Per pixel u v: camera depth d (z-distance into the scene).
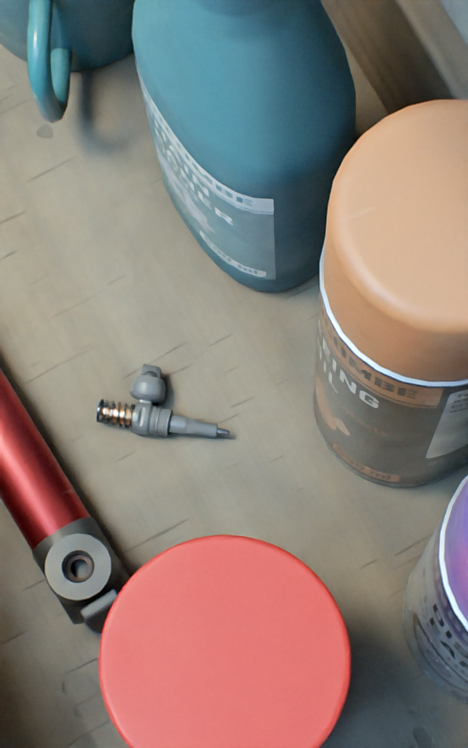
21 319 0.598
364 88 0.617
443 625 0.450
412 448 0.510
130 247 0.604
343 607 0.566
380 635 0.563
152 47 0.478
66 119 0.619
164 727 0.464
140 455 0.583
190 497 0.578
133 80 0.622
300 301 0.596
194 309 0.597
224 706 0.465
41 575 0.573
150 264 0.602
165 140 0.529
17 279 0.603
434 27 0.530
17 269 0.604
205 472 0.581
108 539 0.576
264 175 0.485
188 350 0.593
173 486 0.580
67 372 0.592
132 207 0.608
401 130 0.398
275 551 0.476
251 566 0.475
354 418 0.502
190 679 0.467
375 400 0.465
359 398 0.475
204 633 0.470
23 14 0.577
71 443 0.585
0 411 0.564
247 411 0.586
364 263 0.389
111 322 0.597
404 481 0.564
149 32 0.477
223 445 0.583
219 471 0.580
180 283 0.600
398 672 0.559
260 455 0.581
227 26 0.438
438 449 0.515
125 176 0.612
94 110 0.619
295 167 0.484
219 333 0.594
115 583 0.548
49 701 0.561
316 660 0.467
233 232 0.540
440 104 0.400
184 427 0.576
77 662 0.565
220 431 0.577
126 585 0.475
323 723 0.462
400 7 0.533
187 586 0.474
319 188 0.508
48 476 0.559
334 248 0.395
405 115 0.399
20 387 0.592
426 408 0.457
